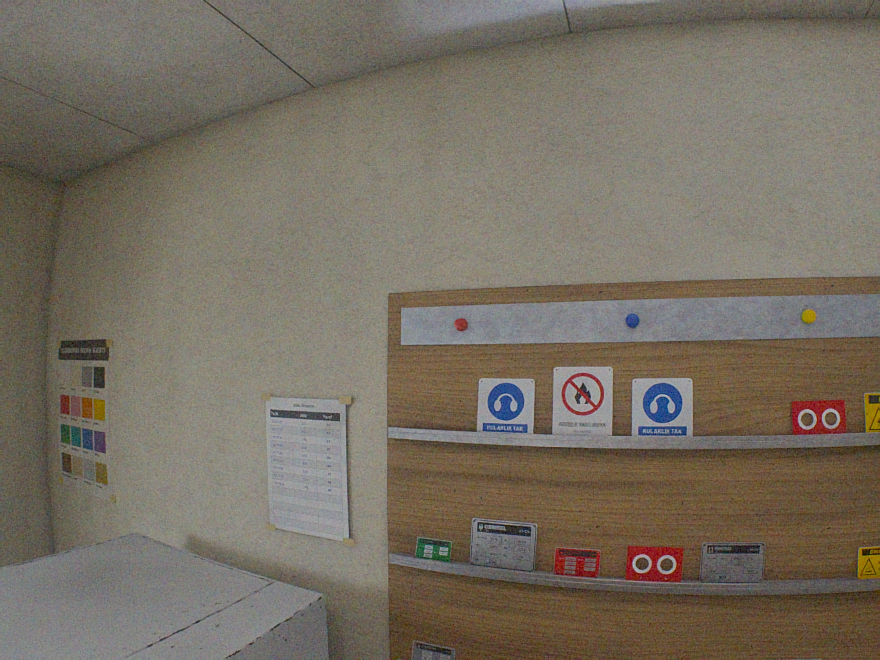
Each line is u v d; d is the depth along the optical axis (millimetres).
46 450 1444
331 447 984
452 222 930
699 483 723
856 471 625
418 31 878
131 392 1254
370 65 997
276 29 848
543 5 787
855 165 662
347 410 985
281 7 784
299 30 858
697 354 742
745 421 704
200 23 799
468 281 911
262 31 850
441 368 902
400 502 913
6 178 1300
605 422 780
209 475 1119
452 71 955
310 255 1046
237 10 777
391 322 945
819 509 643
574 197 848
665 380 757
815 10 667
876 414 615
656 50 804
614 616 751
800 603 636
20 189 1354
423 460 902
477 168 919
